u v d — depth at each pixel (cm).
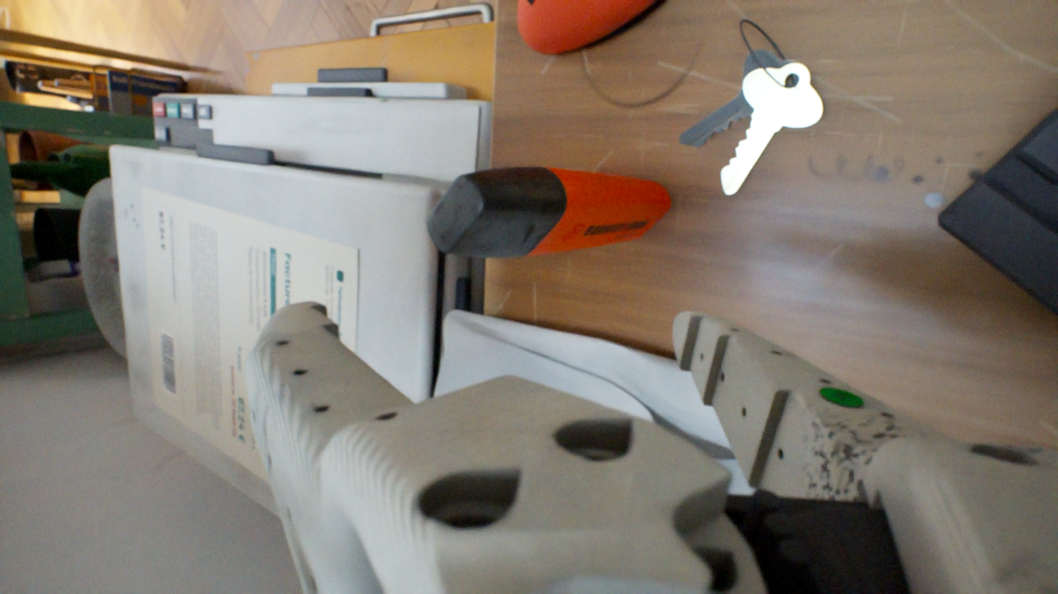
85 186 116.0
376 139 38.9
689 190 23.9
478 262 36.1
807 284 21.9
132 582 49.0
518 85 27.8
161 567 51.0
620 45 24.6
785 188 21.8
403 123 37.2
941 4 18.4
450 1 121.8
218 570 51.1
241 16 164.6
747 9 21.6
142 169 50.2
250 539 55.5
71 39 231.8
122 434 74.6
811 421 7.2
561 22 23.3
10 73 201.0
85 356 101.9
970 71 18.2
